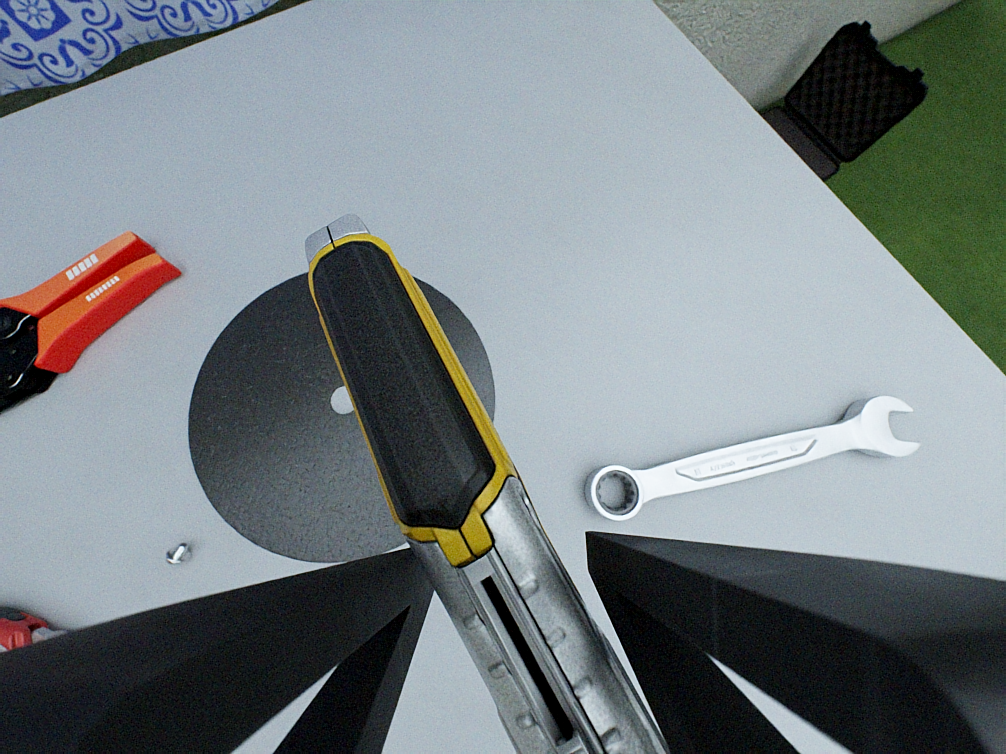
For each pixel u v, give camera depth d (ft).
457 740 0.811
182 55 1.239
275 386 0.977
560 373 1.016
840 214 1.167
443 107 1.220
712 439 0.985
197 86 1.211
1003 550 0.940
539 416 0.986
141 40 1.240
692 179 1.182
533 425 0.980
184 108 1.188
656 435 0.983
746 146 1.219
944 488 0.973
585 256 1.104
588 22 1.330
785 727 0.835
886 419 0.962
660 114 1.240
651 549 0.211
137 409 0.959
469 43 1.290
